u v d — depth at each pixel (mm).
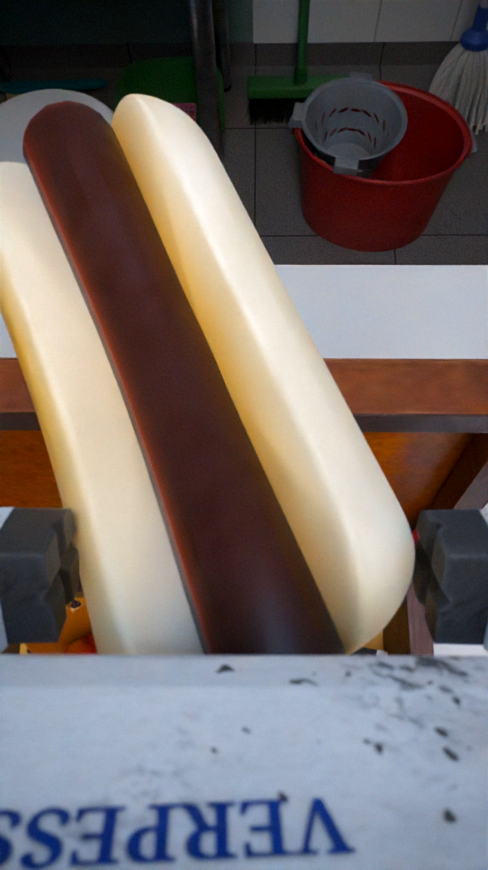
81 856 50
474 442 329
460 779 56
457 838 52
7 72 1831
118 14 1689
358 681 66
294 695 64
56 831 52
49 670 68
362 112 1464
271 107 1716
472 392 276
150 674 67
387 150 1348
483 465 315
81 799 54
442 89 1620
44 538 107
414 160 1585
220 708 63
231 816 53
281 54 1785
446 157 1492
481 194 1661
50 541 106
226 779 56
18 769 57
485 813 53
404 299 699
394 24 1700
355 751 59
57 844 51
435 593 111
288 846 51
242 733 60
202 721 62
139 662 69
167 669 68
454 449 343
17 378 283
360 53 1780
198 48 1154
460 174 1683
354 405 274
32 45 1768
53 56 1796
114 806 54
